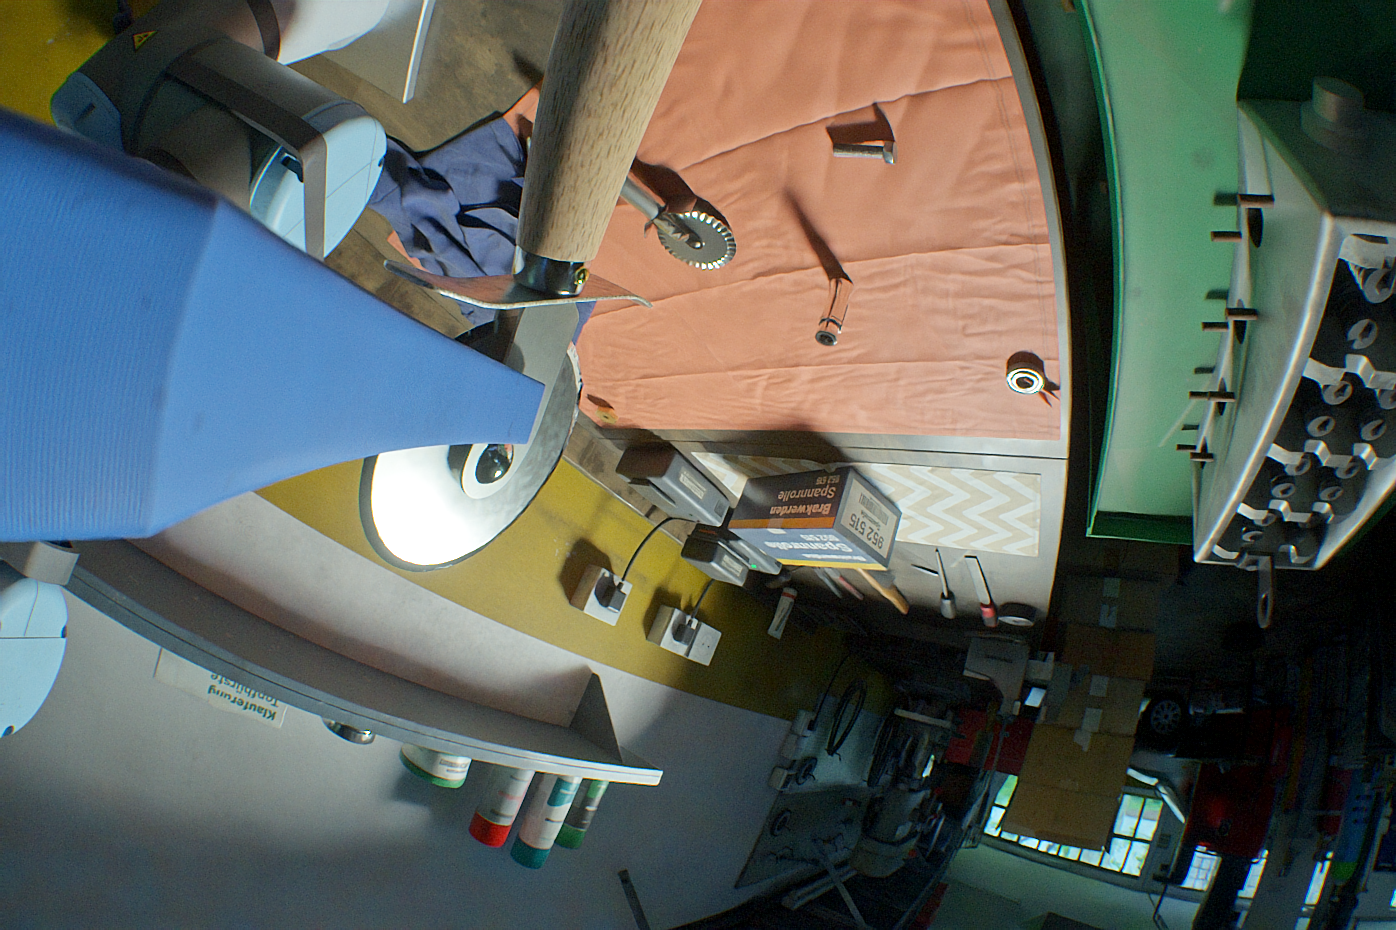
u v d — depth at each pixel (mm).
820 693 1646
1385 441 107
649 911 1049
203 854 324
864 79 191
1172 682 3386
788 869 1668
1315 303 102
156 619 264
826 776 1797
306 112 129
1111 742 853
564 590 840
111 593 227
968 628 989
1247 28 74
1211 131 142
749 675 1299
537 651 800
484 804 625
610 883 938
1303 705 1422
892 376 398
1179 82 134
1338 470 152
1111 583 1045
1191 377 300
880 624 1265
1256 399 185
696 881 1203
